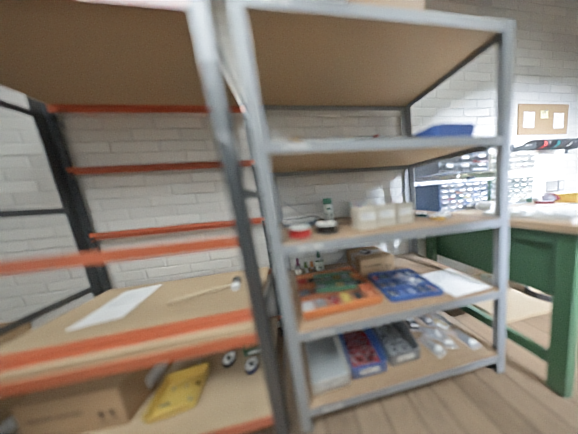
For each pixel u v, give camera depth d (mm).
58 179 606
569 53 989
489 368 596
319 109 758
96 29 360
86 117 638
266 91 630
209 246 372
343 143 396
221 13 674
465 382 560
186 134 701
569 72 1005
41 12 323
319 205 833
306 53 478
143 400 501
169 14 343
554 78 991
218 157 731
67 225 666
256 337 411
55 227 660
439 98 879
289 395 563
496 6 876
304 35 425
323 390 500
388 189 888
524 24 916
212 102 339
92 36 374
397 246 936
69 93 541
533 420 459
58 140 607
